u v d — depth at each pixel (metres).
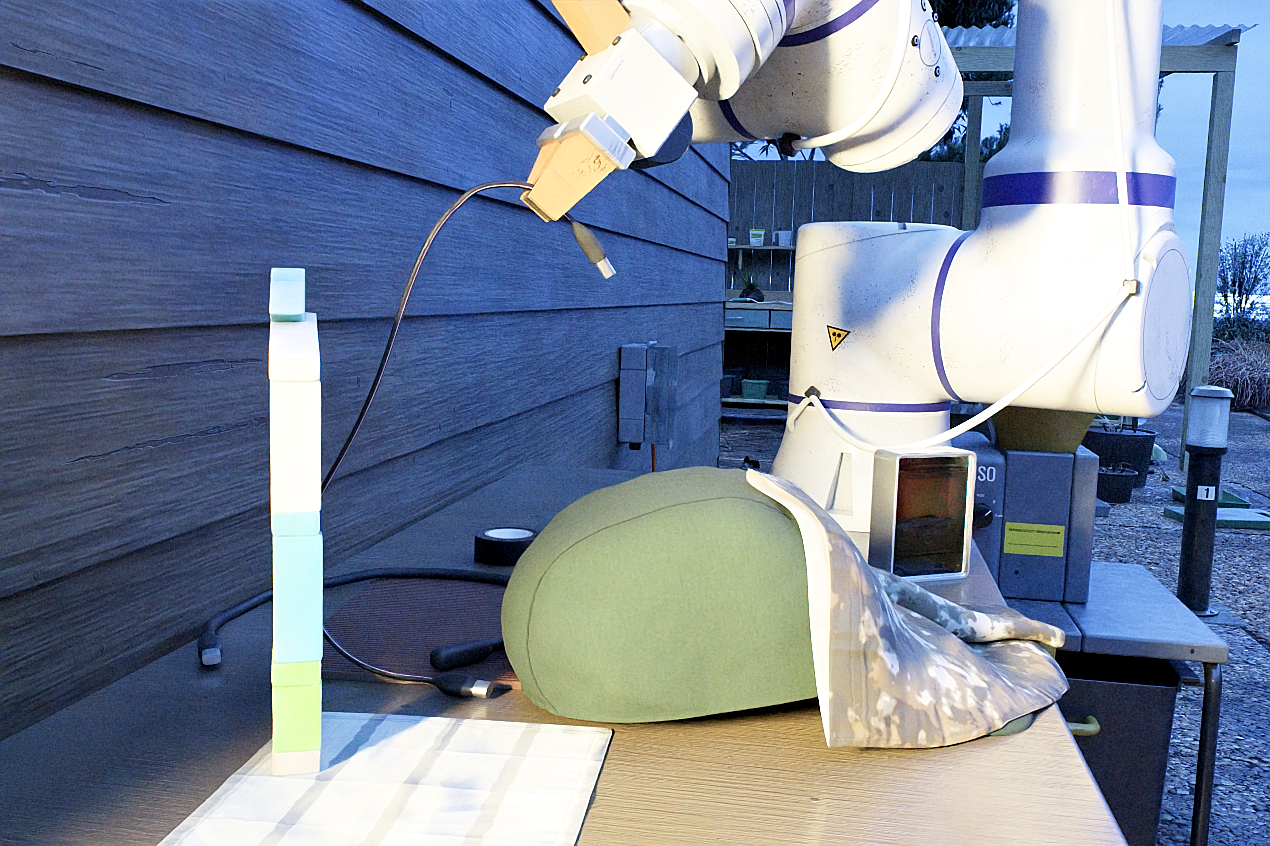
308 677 0.501
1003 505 1.854
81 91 0.606
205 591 0.745
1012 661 0.693
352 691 0.614
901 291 1.041
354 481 0.971
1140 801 1.704
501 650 0.677
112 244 0.629
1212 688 1.662
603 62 0.589
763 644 0.546
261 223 0.789
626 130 0.592
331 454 0.909
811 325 1.105
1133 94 0.946
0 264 0.546
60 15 0.578
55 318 0.583
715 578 0.543
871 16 0.661
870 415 1.078
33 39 0.558
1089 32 0.939
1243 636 3.337
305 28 0.839
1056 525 1.841
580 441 1.781
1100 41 0.938
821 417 1.100
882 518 0.885
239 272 0.760
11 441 0.563
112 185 0.630
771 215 8.535
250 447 0.787
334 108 0.885
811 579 0.552
